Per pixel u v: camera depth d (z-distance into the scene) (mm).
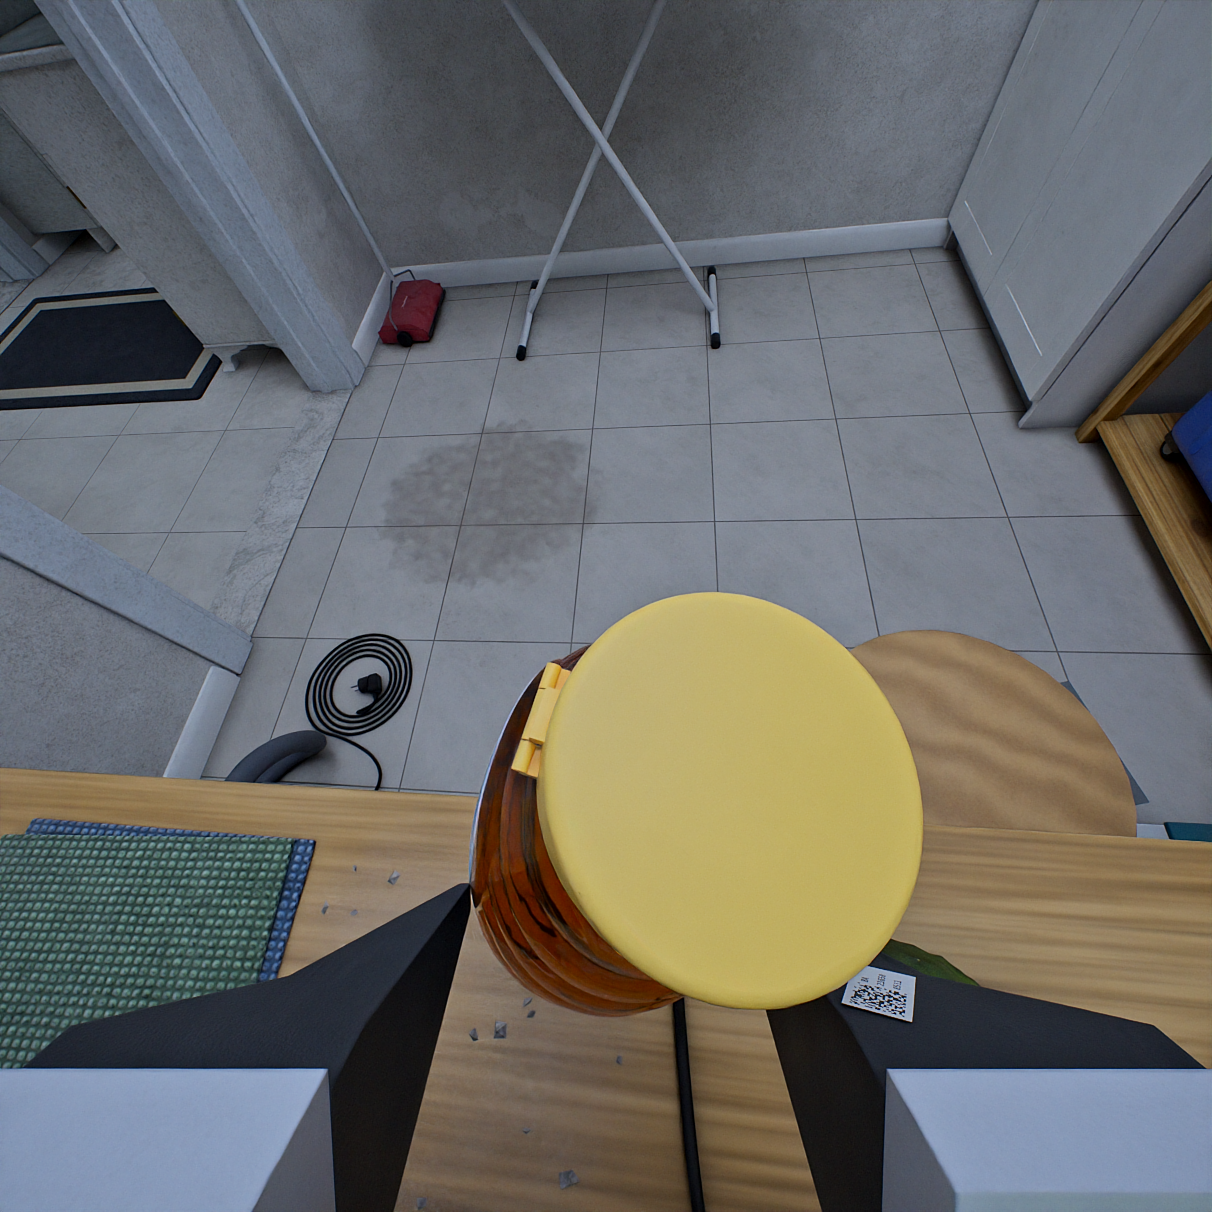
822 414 1410
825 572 1187
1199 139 844
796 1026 82
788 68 1362
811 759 53
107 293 2199
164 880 305
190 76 1105
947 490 1249
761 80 1386
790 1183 220
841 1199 67
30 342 2086
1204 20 841
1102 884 255
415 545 1369
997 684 593
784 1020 87
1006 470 1255
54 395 1888
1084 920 249
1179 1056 60
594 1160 231
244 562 1408
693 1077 240
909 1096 53
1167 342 1042
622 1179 227
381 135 1550
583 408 1534
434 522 1398
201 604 1363
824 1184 72
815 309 1614
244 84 1262
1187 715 960
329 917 290
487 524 1372
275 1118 52
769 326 1603
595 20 1312
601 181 1611
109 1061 61
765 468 1347
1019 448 1281
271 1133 51
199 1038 64
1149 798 906
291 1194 50
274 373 1801
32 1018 279
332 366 1633
